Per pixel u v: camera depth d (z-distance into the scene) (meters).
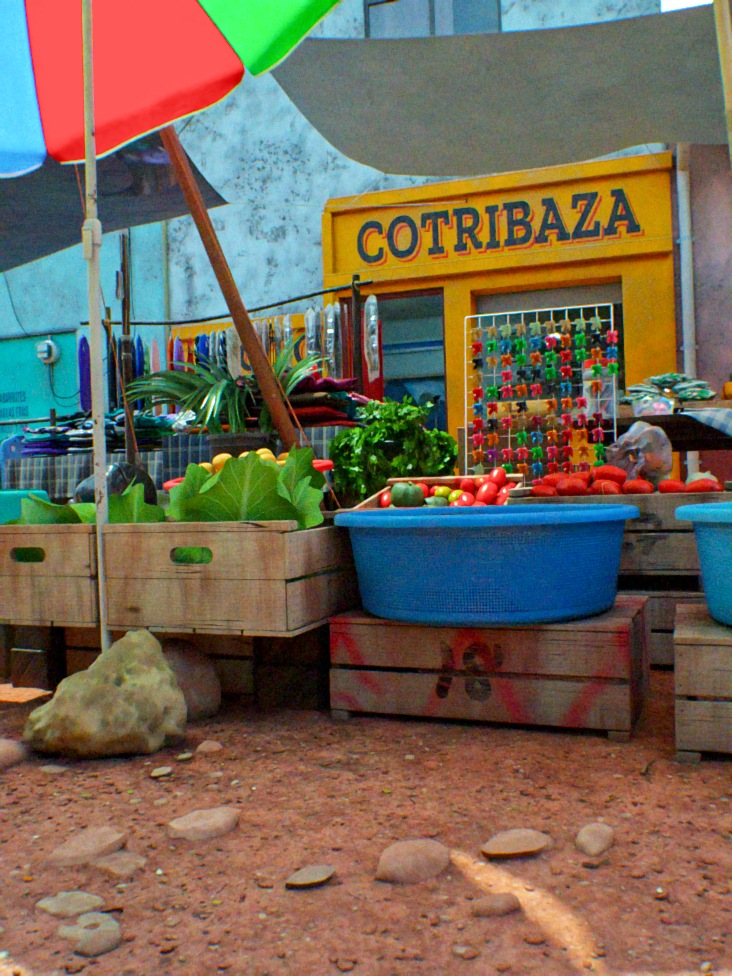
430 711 1.779
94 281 1.873
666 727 1.713
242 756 1.617
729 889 1.024
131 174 3.619
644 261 6.100
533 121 4.004
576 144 4.502
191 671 1.868
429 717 1.863
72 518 2.000
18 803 1.398
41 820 1.326
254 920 0.998
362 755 1.611
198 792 1.437
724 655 1.467
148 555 1.839
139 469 2.786
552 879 1.077
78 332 7.651
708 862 1.096
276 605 1.733
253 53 2.635
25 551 2.064
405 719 1.836
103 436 1.893
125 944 0.946
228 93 2.670
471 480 2.751
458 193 6.455
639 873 1.070
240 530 1.758
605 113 3.933
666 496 2.190
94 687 1.601
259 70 2.642
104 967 0.900
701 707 1.482
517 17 6.425
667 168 6.009
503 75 3.546
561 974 0.865
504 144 4.375
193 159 7.333
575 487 2.295
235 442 3.155
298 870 1.127
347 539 2.012
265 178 7.122
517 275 6.389
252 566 1.750
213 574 1.783
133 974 0.887
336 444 3.182
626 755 1.547
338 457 3.157
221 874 1.123
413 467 3.002
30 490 2.539
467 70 3.541
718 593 1.565
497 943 0.930
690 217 5.971
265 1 2.480
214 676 1.911
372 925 0.975
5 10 2.267
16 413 7.909
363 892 1.060
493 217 6.432
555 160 4.997
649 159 6.011
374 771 1.515
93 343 1.878
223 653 2.054
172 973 0.889
